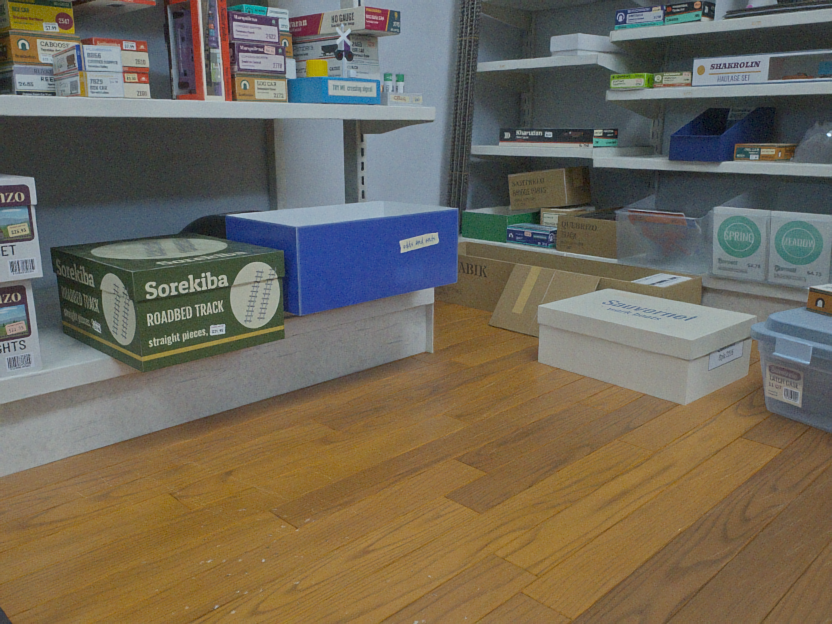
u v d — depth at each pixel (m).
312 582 0.679
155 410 1.008
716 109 1.681
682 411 1.088
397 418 1.061
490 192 2.183
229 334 0.942
